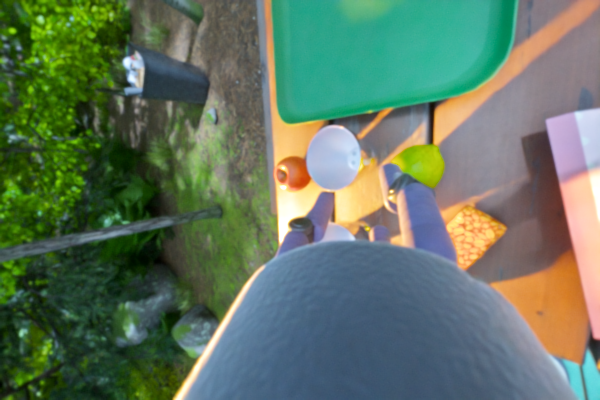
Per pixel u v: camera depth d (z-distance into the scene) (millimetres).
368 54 313
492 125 241
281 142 450
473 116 250
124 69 3003
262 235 1786
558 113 210
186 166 2519
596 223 184
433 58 265
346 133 302
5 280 1911
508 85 229
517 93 225
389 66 297
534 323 242
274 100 446
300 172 373
